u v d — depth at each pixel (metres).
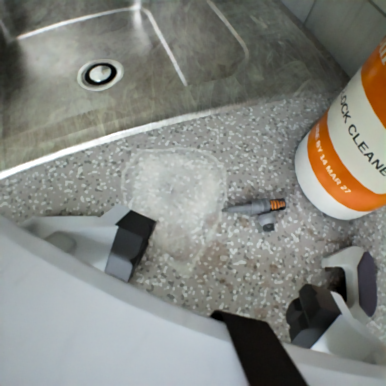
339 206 0.184
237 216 0.197
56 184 0.190
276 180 0.211
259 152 0.219
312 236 0.198
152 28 0.504
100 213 0.186
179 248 0.184
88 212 0.186
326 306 0.076
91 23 0.498
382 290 0.188
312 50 0.276
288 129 0.231
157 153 0.208
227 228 0.193
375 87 0.113
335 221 0.205
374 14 0.203
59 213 0.183
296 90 0.246
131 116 0.215
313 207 0.207
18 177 0.188
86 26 0.493
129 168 0.201
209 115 0.226
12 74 0.429
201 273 0.180
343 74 0.274
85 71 0.443
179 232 0.188
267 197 0.205
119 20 0.507
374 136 0.123
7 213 0.177
